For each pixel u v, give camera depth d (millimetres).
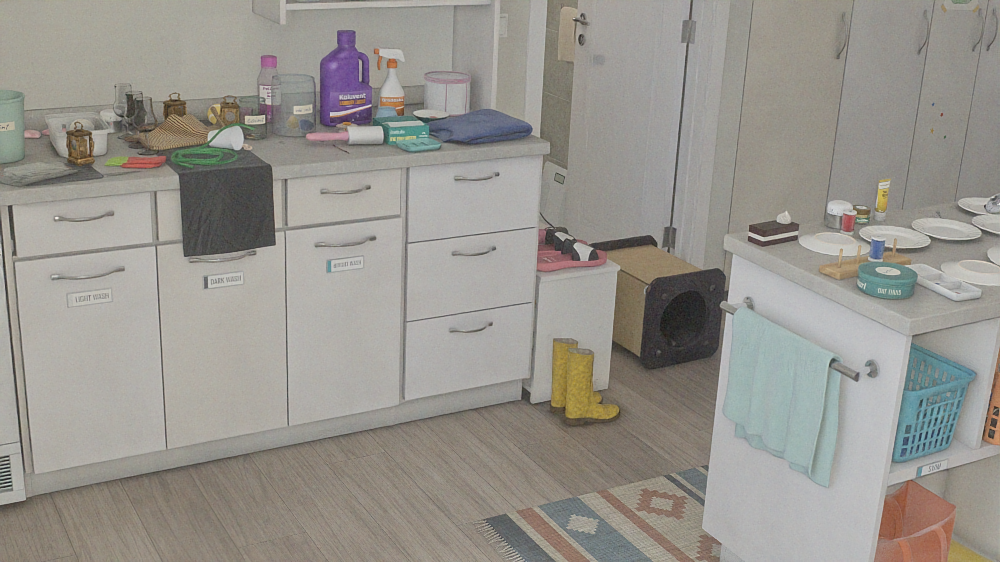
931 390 2718
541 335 4150
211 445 3736
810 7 5067
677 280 4474
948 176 5803
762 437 2944
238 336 3589
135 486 3590
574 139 5710
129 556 3251
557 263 4129
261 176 3439
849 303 2716
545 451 3915
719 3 4817
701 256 5185
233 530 3396
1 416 3340
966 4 5502
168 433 3578
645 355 4510
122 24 3764
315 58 4100
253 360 3637
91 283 3328
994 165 5939
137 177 3292
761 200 5271
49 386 3360
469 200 3825
